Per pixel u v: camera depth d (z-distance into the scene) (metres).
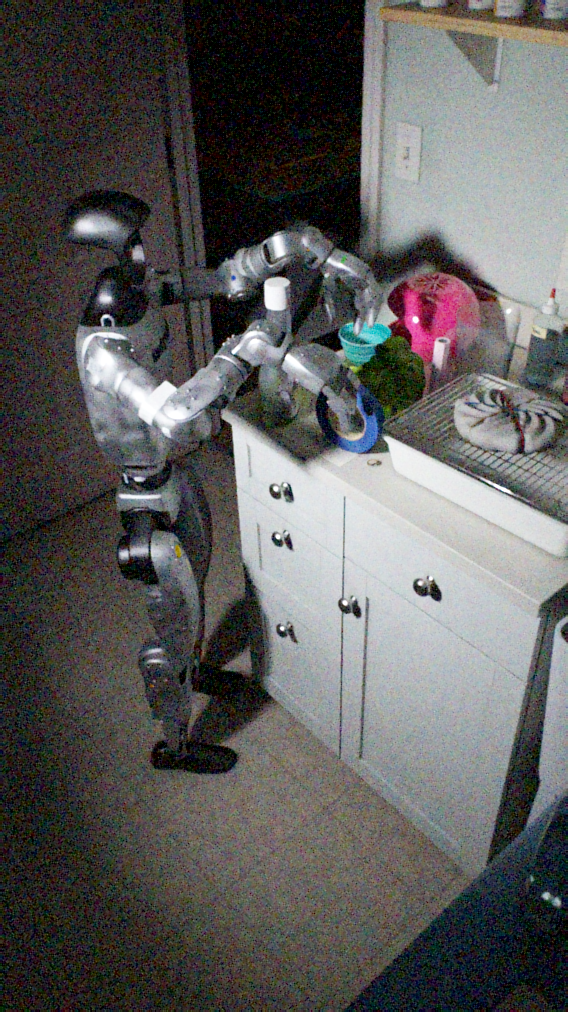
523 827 1.708
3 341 2.410
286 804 1.972
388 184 1.896
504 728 1.421
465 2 1.476
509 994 0.812
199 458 3.081
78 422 2.706
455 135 1.707
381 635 1.607
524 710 1.380
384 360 1.503
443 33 1.629
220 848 1.891
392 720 1.713
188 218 2.663
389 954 1.702
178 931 1.750
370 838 1.899
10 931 1.761
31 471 2.675
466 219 1.774
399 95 1.769
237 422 1.620
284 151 3.253
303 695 1.981
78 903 1.803
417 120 1.762
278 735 2.123
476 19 1.342
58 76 2.174
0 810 1.982
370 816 1.941
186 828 1.932
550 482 1.291
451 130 1.709
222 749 2.067
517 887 0.900
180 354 2.855
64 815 1.967
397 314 1.709
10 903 1.808
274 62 4.989
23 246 2.325
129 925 1.763
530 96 1.548
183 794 2.001
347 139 3.354
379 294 1.551
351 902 1.787
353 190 5.328
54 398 2.611
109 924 1.766
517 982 0.826
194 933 1.746
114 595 2.535
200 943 1.730
